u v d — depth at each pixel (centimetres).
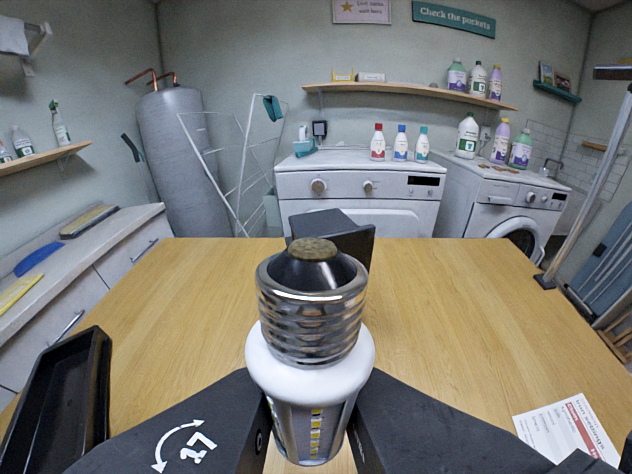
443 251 55.5
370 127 128.1
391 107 118.6
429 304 39.7
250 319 39.1
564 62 66.9
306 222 29.4
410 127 124.6
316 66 107.1
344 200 78.4
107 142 76.9
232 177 156.2
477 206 73.4
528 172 79.5
